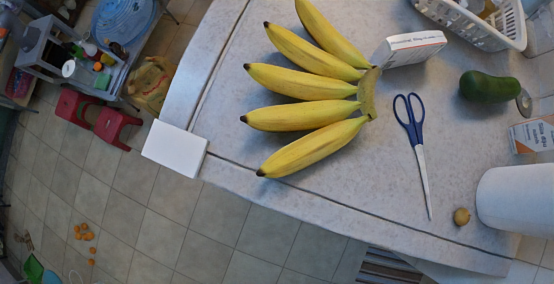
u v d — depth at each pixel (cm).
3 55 125.2
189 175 29.0
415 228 29.3
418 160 29.9
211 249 179.0
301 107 28.1
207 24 32.8
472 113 30.9
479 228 28.9
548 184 16.7
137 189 184.4
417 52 27.2
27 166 187.0
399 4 33.0
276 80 27.7
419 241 29.0
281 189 30.0
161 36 199.6
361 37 32.2
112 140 163.3
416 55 28.2
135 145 188.5
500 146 30.3
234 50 32.1
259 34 32.3
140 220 181.5
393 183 29.9
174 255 178.3
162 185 184.7
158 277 176.0
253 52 32.0
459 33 31.8
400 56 27.5
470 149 30.3
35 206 182.1
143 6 153.2
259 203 30.0
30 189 184.1
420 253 28.8
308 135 28.2
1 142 184.9
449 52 32.1
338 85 27.5
